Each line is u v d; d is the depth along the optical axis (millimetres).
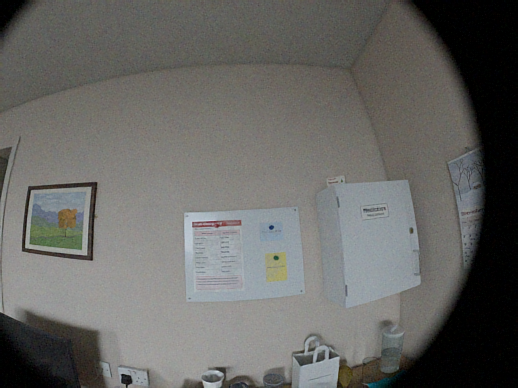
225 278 794
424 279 591
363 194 687
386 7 613
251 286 782
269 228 838
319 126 975
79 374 664
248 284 784
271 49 995
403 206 665
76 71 1004
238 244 829
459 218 451
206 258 818
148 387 662
